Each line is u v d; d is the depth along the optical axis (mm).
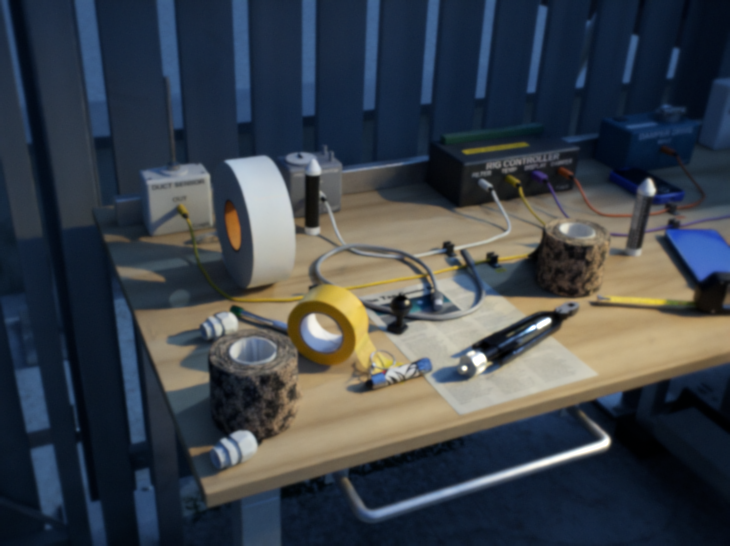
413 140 1588
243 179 960
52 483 1843
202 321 968
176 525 1499
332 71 1453
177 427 805
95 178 1362
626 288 1078
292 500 1822
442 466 1937
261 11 1352
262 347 806
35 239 1289
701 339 976
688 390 2083
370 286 1057
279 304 1009
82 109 1215
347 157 1544
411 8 1462
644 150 1430
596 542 1751
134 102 1333
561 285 1046
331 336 920
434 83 1559
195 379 868
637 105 1788
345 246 1135
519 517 1804
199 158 1422
